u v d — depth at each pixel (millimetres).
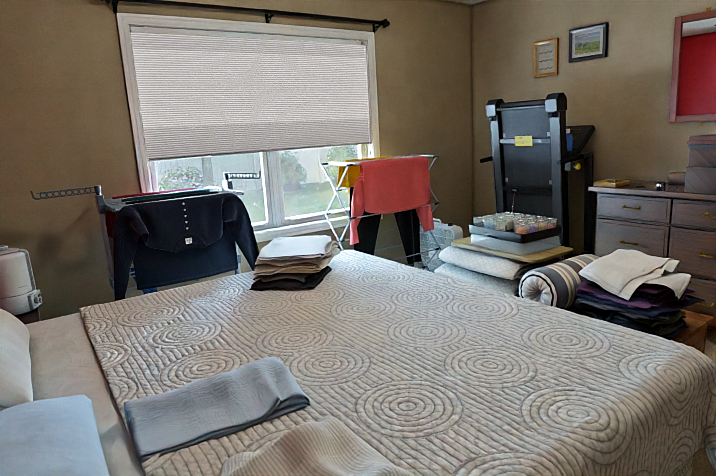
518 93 4193
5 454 838
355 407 1236
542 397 1226
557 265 2091
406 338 1631
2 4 2487
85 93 2778
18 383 1279
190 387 1252
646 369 1321
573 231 3994
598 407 1155
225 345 1653
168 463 1044
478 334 1625
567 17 3710
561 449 1018
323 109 3722
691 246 2849
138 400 1211
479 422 1142
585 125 3592
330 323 1795
